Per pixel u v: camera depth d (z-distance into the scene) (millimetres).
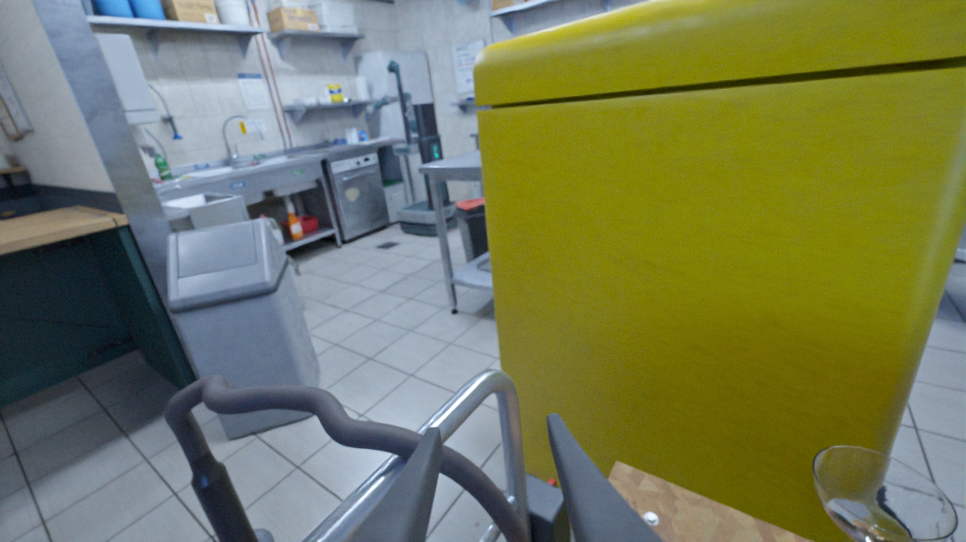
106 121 1554
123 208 1626
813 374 570
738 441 688
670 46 594
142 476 1547
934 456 1270
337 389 1912
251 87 3709
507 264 1050
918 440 1329
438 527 1233
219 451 1625
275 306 1552
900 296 476
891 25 421
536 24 3987
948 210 430
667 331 735
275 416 1689
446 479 1387
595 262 820
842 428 562
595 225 793
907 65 460
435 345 2172
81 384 2197
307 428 1692
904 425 1390
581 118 748
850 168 478
